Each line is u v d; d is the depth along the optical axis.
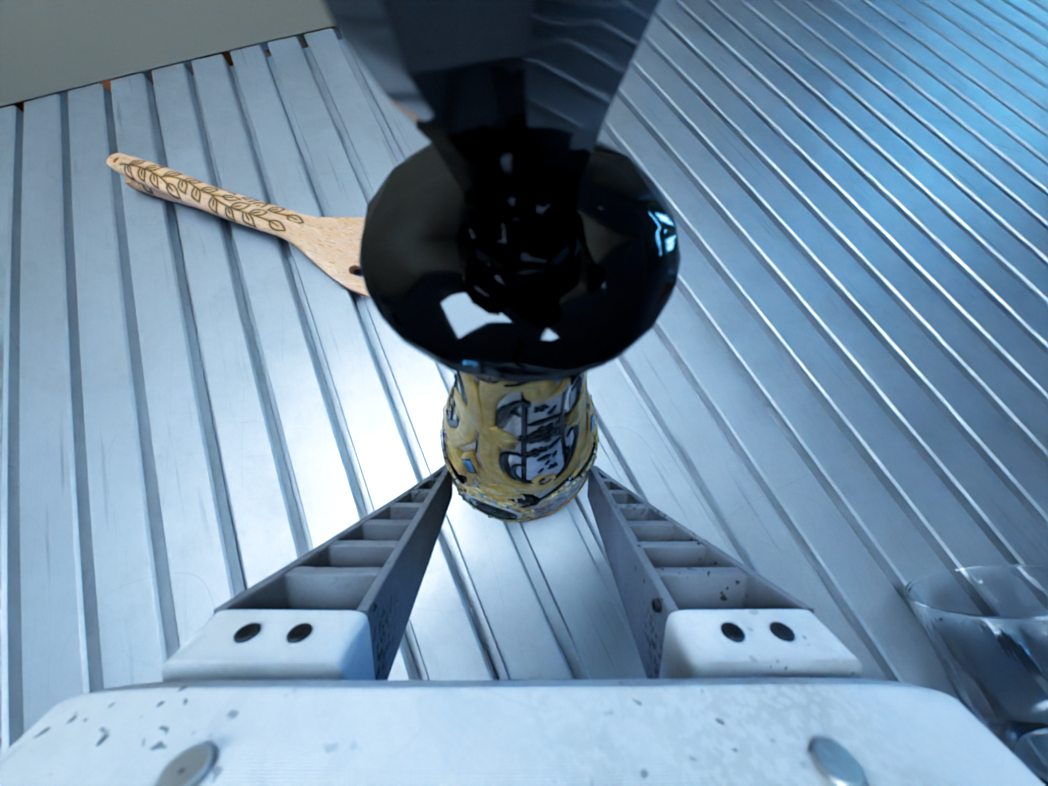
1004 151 0.372
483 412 0.084
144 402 0.260
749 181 0.344
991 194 0.349
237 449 0.242
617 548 0.117
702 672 0.066
